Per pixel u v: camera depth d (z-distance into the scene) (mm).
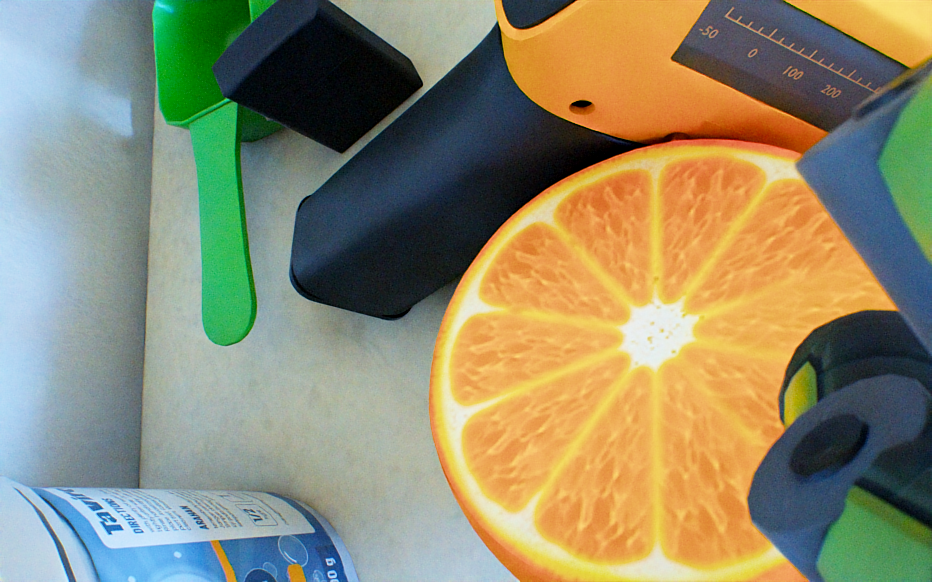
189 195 323
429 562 250
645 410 152
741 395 146
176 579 198
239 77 239
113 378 327
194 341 310
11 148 302
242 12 315
